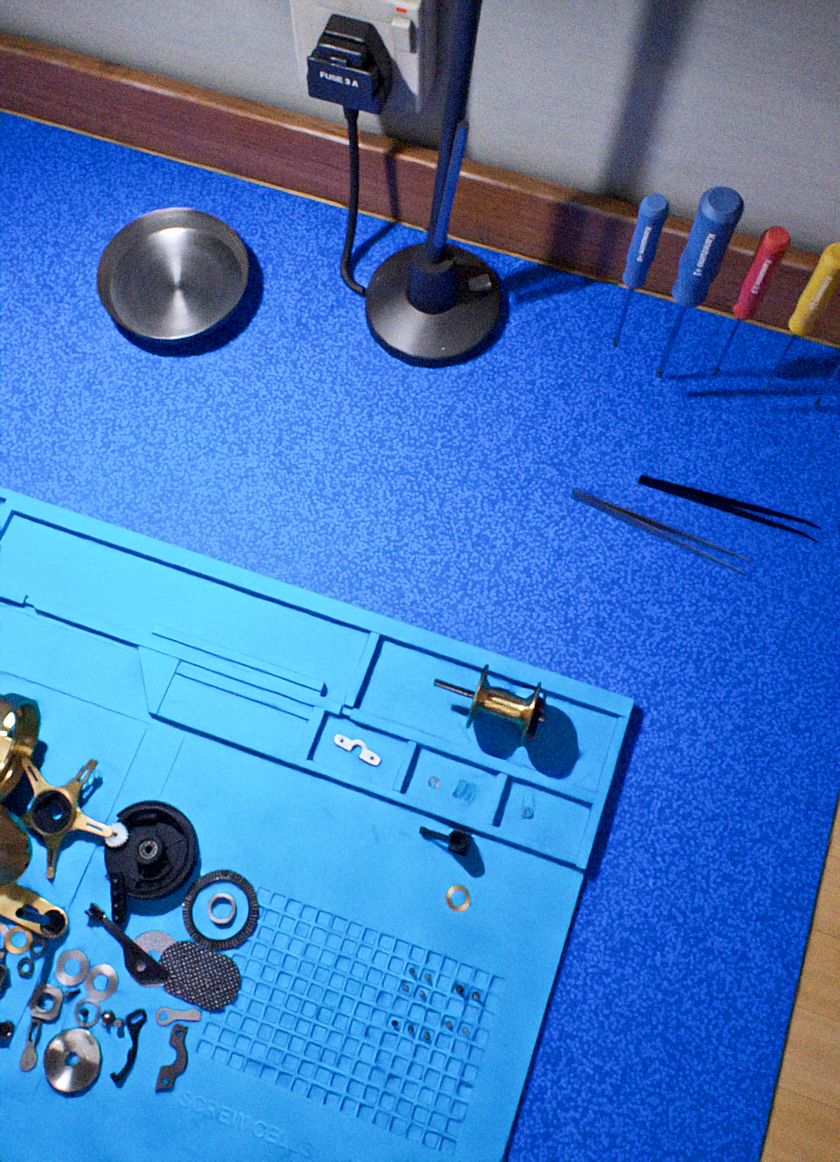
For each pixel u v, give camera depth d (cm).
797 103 66.1
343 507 77.2
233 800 70.1
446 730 71.4
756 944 66.8
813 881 67.9
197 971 66.3
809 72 63.9
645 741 71.1
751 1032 65.1
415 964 66.5
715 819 69.4
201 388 80.7
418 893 67.9
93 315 83.1
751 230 76.6
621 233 78.1
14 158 88.3
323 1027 65.5
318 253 84.5
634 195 77.4
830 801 69.6
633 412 79.2
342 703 72.1
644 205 62.5
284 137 81.4
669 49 65.8
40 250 85.2
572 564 75.4
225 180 87.0
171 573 75.5
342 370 81.0
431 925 67.2
